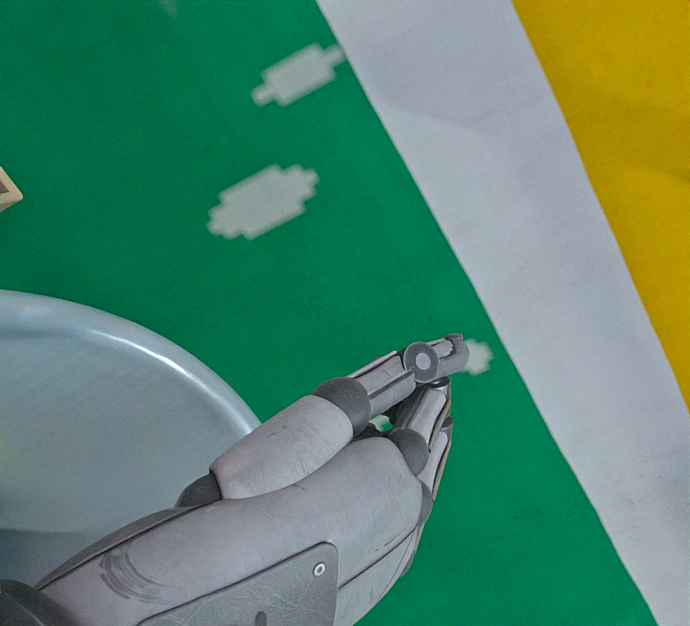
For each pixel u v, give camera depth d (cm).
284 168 43.4
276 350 49.0
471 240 46.3
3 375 22.1
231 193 43.9
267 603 9.6
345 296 47.5
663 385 52.4
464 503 56.2
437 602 61.1
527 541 58.5
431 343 17.0
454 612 61.8
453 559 58.9
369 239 45.8
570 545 59.0
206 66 40.5
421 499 13.6
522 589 61.0
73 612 7.9
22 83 40.2
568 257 47.3
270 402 50.8
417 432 14.2
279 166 43.3
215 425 28.3
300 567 10.2
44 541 28.9
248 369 49.5
